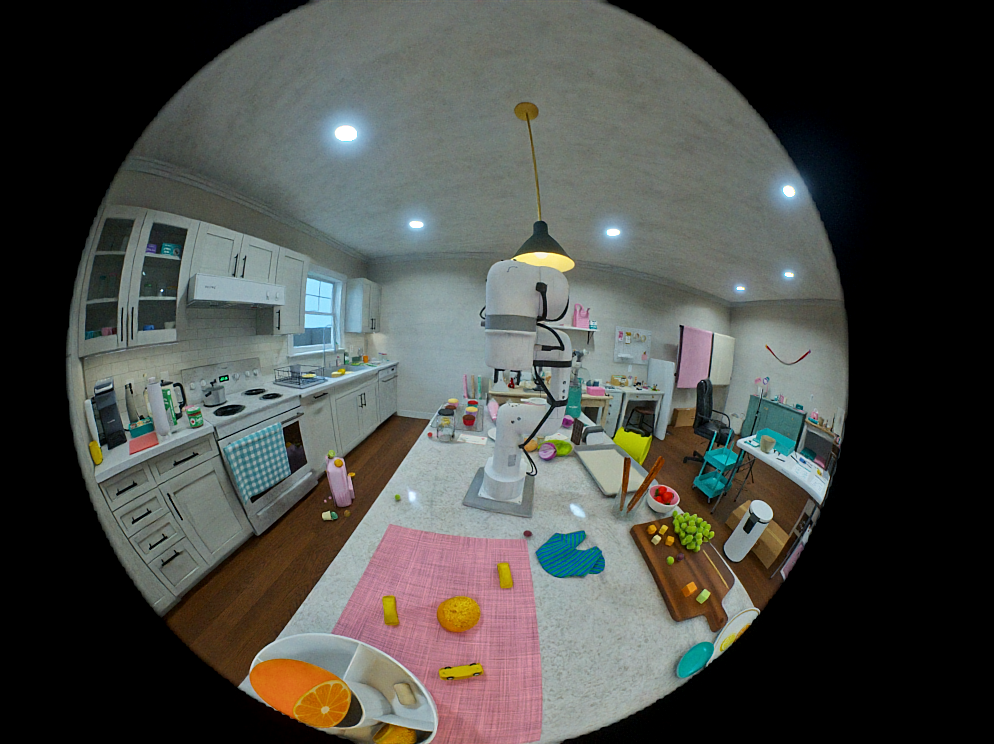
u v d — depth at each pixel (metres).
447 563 0.346
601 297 2.809
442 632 0.187
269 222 1.315
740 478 0.944
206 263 0.706
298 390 1.482
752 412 1.495
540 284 0.258
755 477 0.782
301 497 1.308
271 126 0.447
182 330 0.621
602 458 0.731
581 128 0.627
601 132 0.602
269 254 1.221
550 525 0.445
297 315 1.669
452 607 0.222
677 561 0.199
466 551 0.381
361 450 2.319
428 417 3.431
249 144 0.484
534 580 0.291
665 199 0.908
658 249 1.708
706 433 1.414
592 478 0.622
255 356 1.457
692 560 0.176
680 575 0.161
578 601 0.219
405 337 3.319
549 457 0.747
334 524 1.195
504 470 0.551
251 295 1.023
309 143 0.707
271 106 0.314
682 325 2.365
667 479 1.502
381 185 1.334
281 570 0.670
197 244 0.592
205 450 0.621
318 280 2.339
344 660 0.087
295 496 1.246
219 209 0.769
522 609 0.227
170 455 0.392
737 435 1.778
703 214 0.801
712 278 1.740
